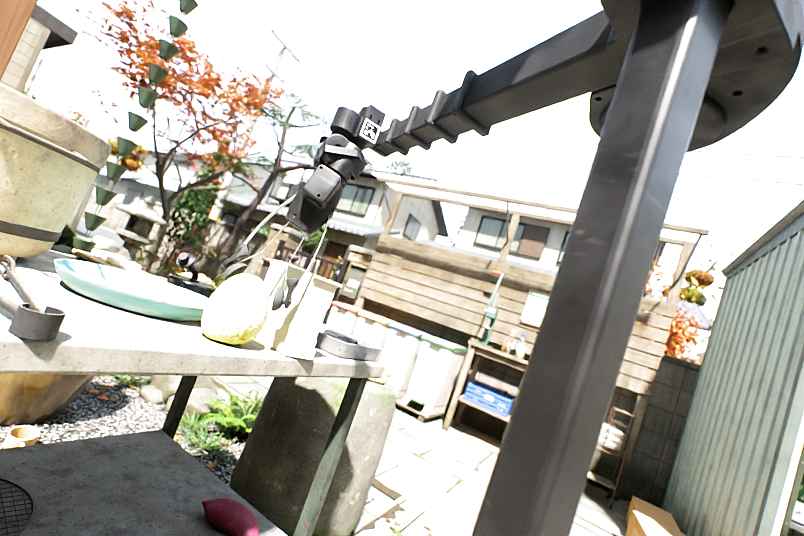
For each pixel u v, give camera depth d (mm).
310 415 1130
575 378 199
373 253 4559
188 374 470
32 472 792
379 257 4419
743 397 2029
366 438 1176
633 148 216
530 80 371
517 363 3132
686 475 2513
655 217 215
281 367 611
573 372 201
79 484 805
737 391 2127
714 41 226
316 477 885
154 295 691
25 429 1216
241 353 538
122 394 1787
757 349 2041
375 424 1202
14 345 319
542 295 3532
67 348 352
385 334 3713
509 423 222
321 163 661
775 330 1924
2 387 1226
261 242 5639
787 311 1845
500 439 3612
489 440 3370
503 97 409
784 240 2129
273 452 1140
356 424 1152
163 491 876
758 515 1549
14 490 731
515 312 3614
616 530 2328
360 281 4567
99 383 1830
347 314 3850
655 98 215
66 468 838
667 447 3058
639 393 3059
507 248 3805
